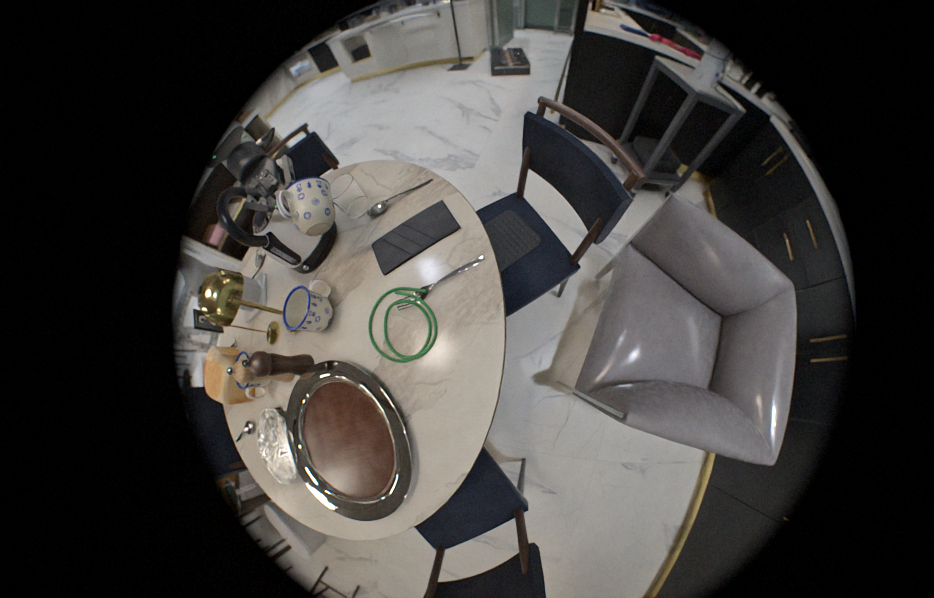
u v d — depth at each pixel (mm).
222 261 1325
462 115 1560
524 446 1008
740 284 503
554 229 1260
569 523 900
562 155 483
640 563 794
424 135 1502
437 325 382
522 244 716
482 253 411
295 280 408
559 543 868
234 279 201
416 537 869
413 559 825
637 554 816
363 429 331
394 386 358
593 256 1222
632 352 635
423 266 407
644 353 625
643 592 716
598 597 737
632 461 972
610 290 798
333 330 381
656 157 934
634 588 736
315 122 1791
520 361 1100
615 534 867
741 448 332
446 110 1594
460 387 359
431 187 451
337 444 320
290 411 313
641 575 764
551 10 2027
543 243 719
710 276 553
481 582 340
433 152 1439
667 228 566
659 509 889
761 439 347
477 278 400
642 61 708
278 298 399
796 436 427
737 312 580
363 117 1673
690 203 479
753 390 436
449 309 388
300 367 326
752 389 440
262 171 190
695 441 348
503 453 1000
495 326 381
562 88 1697
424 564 819
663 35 1715
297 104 2163
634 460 973
